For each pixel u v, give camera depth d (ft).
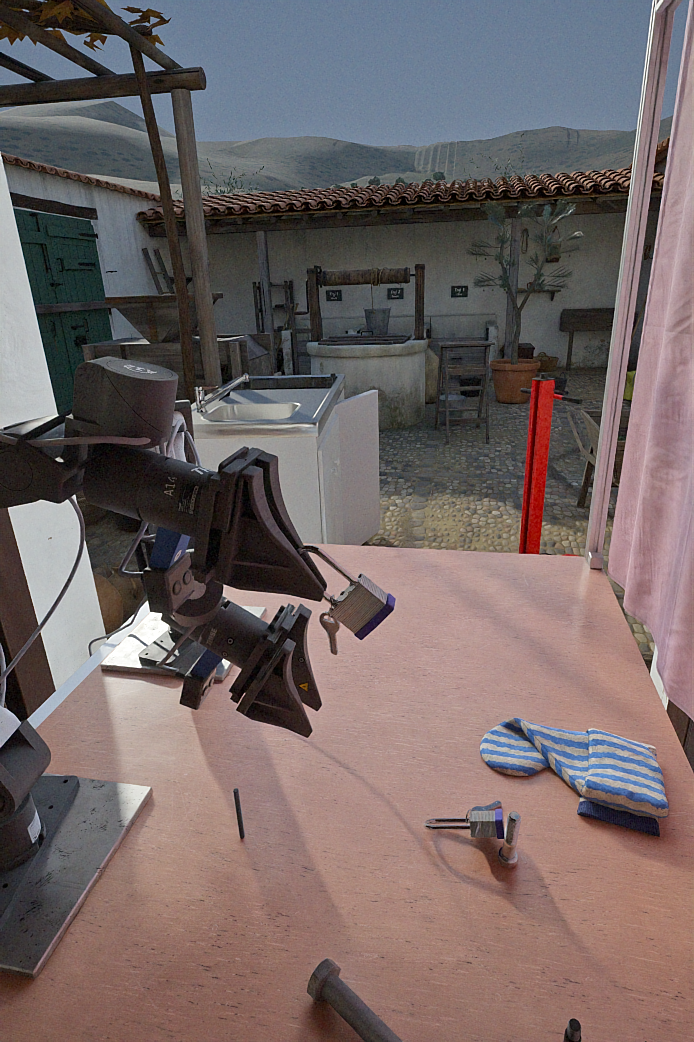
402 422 19.810
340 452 9.644
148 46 8.616
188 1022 1.697
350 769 2.560
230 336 13.605
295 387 9.482
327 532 7.694
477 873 2.092
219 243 32.113
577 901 1.987
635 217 3.487
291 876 2.106
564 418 20.245
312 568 1.594
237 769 2.581
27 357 5.502
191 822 2.333
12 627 5.034
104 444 1.556
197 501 1.488
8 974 1.833
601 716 2.814
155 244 28.482
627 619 8.357
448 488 13.861
